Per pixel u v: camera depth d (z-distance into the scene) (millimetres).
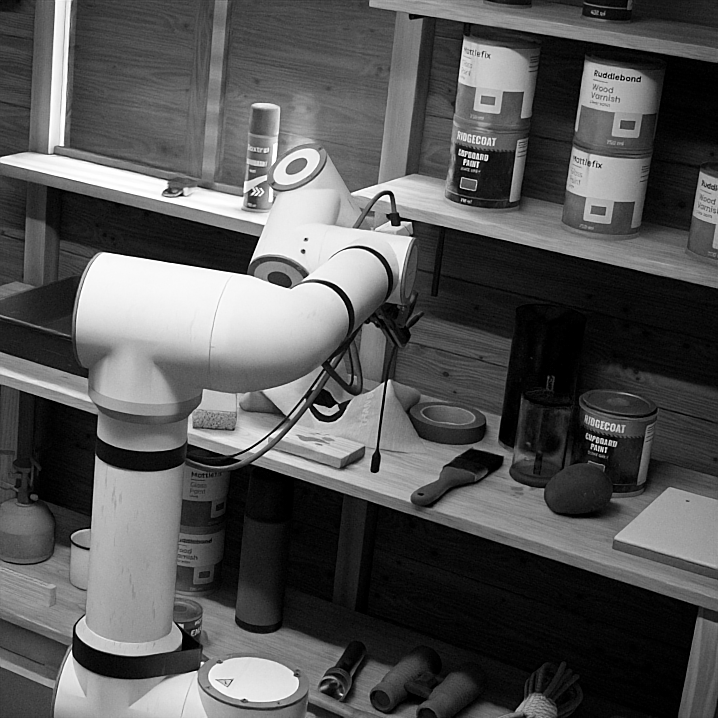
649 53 2497
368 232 2078
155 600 1828
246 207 2814
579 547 2277
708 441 2591
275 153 2791
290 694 1828
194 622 2744
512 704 2703
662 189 2536
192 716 1831
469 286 2746
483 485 2451
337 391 2717
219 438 2542
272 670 1873
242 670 1868
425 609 2939
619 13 2338
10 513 3017
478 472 2452
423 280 2788
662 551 2244
